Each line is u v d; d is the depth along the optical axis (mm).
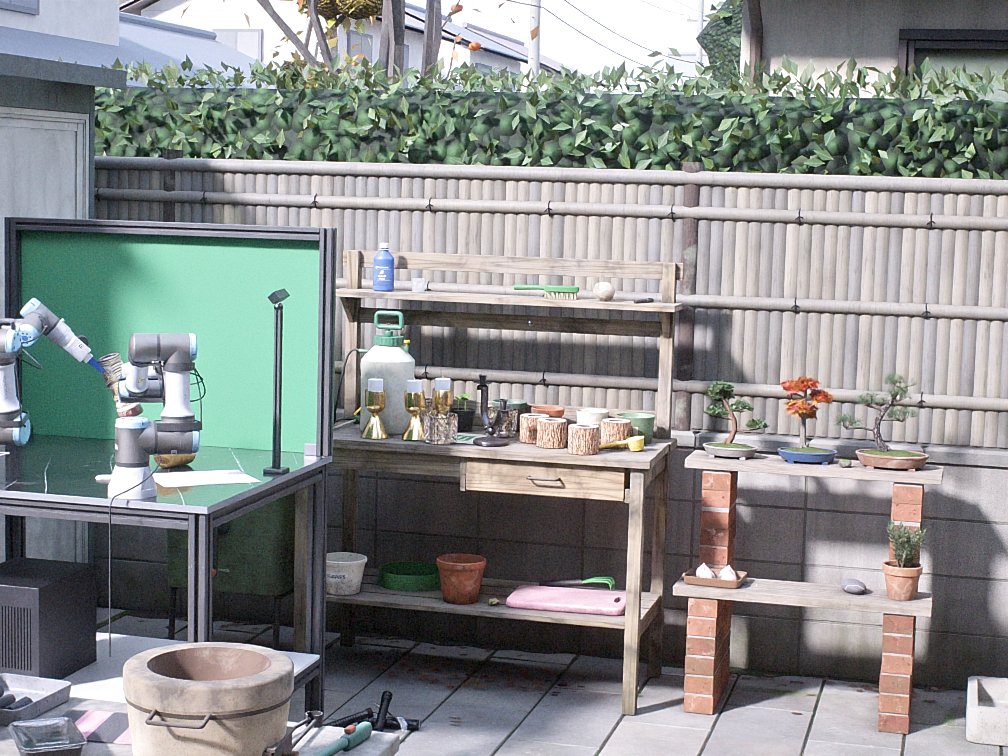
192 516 4571
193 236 5499
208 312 5512
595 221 6312
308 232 5369
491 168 6378
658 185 6241
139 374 4715
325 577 5483
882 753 5396
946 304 6027
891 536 5619
